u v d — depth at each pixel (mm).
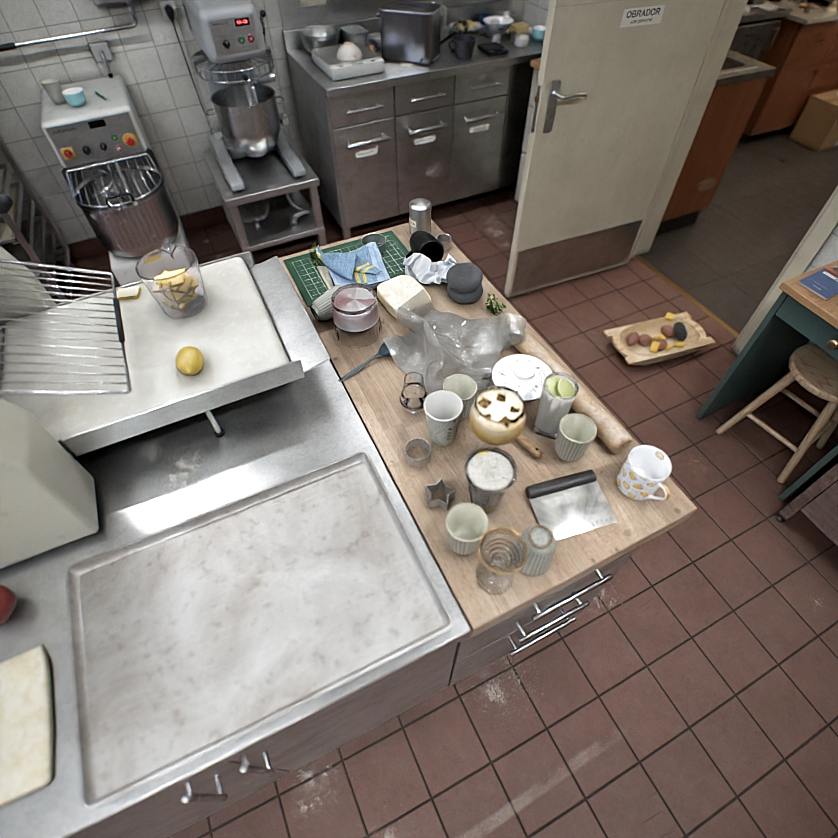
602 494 992
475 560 918
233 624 848
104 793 700
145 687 787
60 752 732
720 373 2418
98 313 1150
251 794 1414
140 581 895
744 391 2246
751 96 2629
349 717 1100
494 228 3212
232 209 2631
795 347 2126
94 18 2298
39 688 778
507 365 1134
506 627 1148
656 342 2447
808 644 1649
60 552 930
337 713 1006
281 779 1436
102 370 1037
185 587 888
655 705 1546
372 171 2786
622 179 2452
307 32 2686
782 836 1337
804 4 3418
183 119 2765
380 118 2591
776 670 1602
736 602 1740
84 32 2272
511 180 3256
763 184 3574
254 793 1415
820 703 1539
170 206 2508
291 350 1126
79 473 947
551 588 888
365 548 932
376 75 2466
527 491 984
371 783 1430
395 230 1593
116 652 820
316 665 808
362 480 1023
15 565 914
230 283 1214
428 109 2687
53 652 820
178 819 1113
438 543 939
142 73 2533
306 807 1395
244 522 966
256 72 2759
